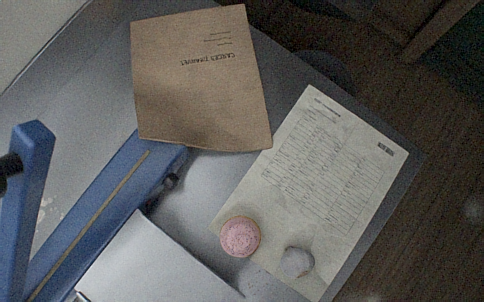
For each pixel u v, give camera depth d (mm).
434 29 1256
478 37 1208
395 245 1379
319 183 534
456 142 1475
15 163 231
